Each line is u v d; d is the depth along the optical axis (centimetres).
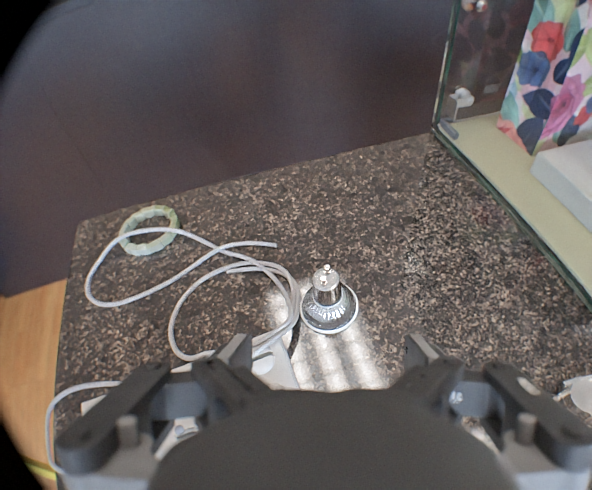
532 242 39.6
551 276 36.6
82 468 6.7
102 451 7.2
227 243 40.1
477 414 12.4
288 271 37.5
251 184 46.6
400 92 139.0
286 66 114.7
